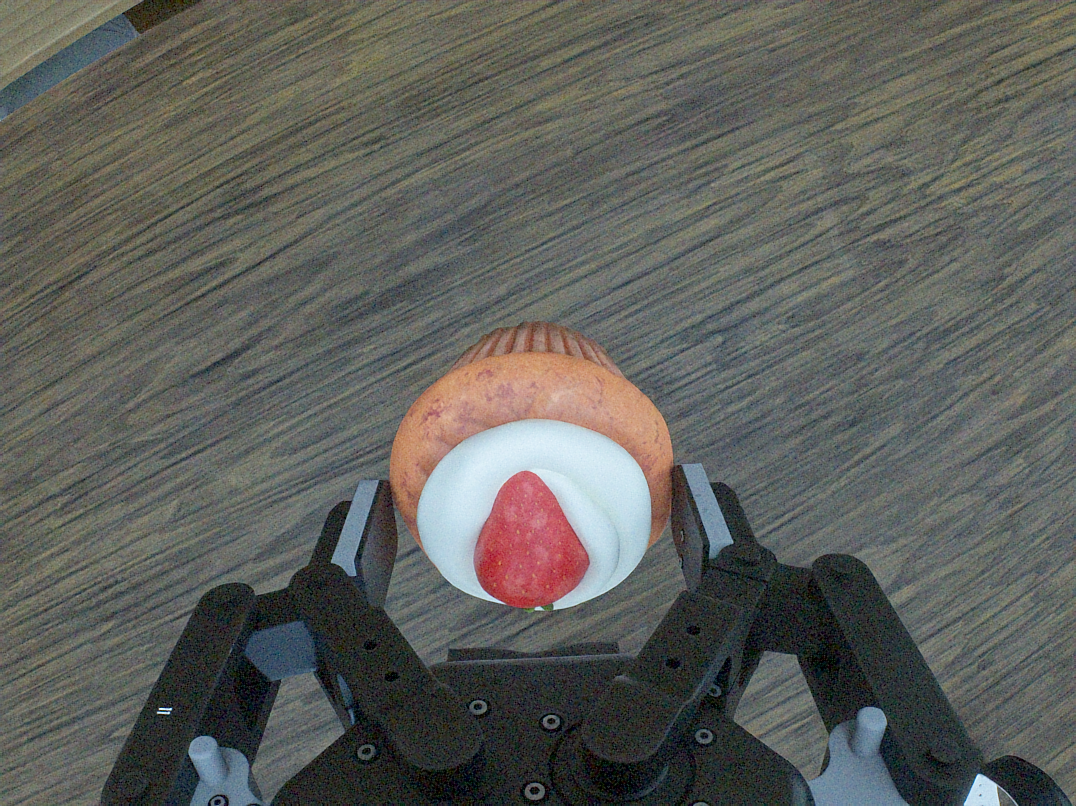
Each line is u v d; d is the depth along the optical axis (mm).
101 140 318
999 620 313
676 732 110
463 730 108
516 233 319
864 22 330
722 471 315
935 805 101
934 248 324
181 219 317
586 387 178
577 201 321
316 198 319
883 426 318
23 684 301
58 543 306
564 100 324
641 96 325
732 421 316
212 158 319
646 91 325
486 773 109
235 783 116
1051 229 326
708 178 323
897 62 330
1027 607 314
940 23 332
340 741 117
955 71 330
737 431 316
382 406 313
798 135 325
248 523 309
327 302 316
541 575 171
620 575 190
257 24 323
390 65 323
